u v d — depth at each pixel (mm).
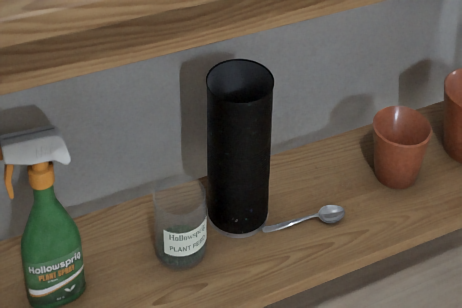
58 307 1048
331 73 1367
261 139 1086
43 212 976
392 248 1163
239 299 1072
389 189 1254
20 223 1211
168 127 1257
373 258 1153
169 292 1076
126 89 1187
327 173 1276
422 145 1204
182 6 750
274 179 1260
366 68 1401
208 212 1179
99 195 1257
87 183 1235
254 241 1155
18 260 1108
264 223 1178
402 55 1428
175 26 800
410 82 1471
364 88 1422
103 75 1157
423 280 1375
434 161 1311
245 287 1088
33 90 1115
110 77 1164
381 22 1366
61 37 747
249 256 1132
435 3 1405
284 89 1334
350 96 1415
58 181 1208
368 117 1463
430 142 1349
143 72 1187
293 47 1300
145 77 1193
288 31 1280
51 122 1153
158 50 804
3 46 685
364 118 1459
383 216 1206
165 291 1077
